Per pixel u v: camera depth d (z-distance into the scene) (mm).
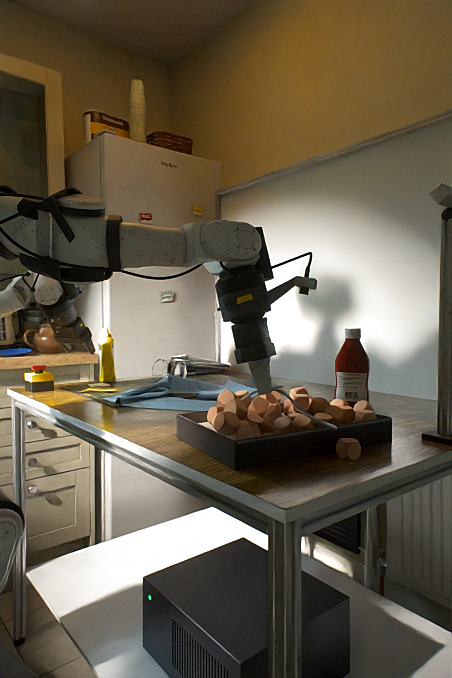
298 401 872
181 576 1211
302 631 1024
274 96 2167
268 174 1792
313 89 1991
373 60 1770
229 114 2416
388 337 1438
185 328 2176
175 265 789
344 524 1744
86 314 2104
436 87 1591
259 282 807
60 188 2147
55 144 2128
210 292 2259
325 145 1949
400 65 1688
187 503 2216
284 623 601
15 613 1558
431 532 1545
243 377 1819
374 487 696
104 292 1954
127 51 2656
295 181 1712
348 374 1138
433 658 1185
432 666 1159
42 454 1867
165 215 2090
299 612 616
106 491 1991
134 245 733
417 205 1356
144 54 2704
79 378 1947
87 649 1213
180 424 895
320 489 646
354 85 1836
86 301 2100
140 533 1836
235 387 1478
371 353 1485
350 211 1532
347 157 1536
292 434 771
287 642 603
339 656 1107
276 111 2159
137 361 2027
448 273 880
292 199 1726
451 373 894
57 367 1883
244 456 728
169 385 1425
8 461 1790
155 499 2107
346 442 774
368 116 1791
